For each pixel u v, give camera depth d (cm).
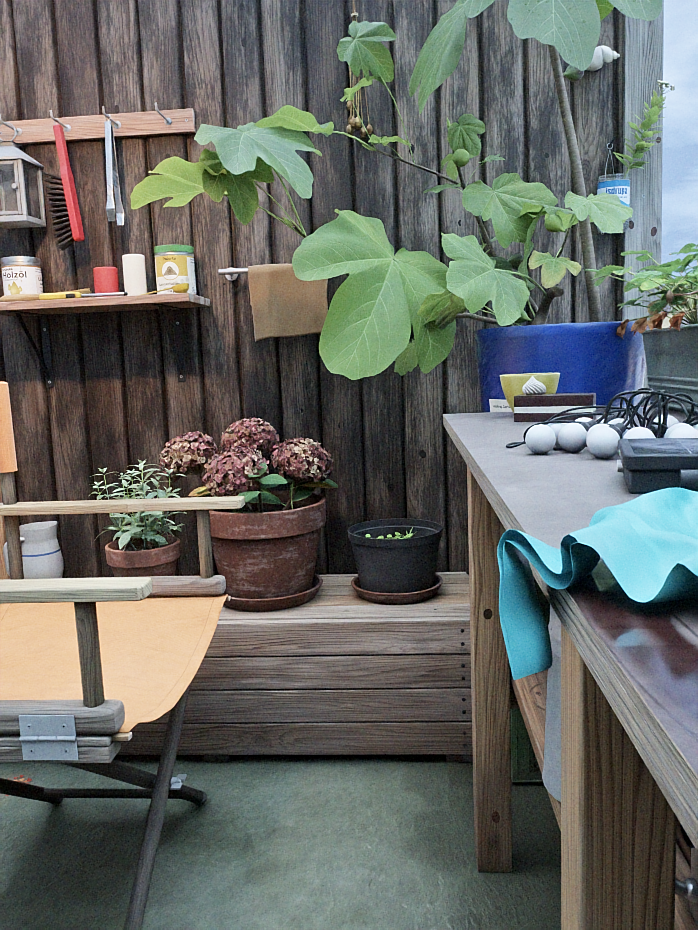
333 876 133.7
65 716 93.4
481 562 125.5
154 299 181.0
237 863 138.2
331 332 151.7
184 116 192.3
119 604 148.4
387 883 131.3
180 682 125.6
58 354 205.0
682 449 58.3
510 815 131.2
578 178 150.4
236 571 174.6
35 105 196.5
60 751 94.1
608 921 48.7
